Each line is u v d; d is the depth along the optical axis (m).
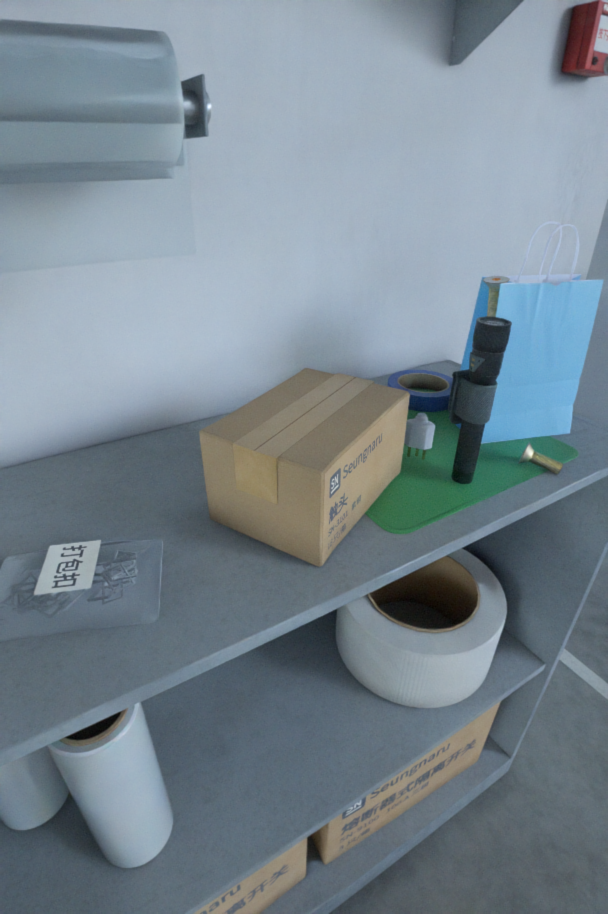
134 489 0.581
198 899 0.621
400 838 0.954
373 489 0.538
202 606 0.431
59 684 0.364
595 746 1.180
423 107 0.701
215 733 0.812
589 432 0.710
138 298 0.618
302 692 0.878
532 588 0.913
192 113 0.455
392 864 0.978
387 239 0.772
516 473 0.613
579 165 0.921
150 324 0.641
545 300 0.606
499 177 0.833
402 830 0.966
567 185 0.928
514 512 0.549
